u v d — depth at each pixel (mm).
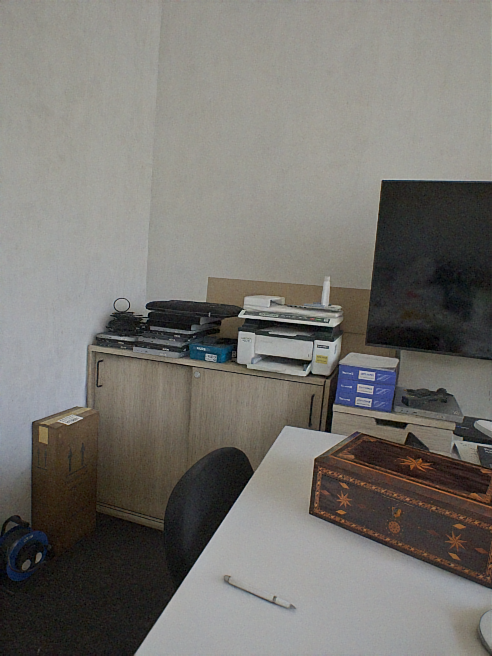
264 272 2321
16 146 1585
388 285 1733
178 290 2494
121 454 2122
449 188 1604
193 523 876
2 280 1596
